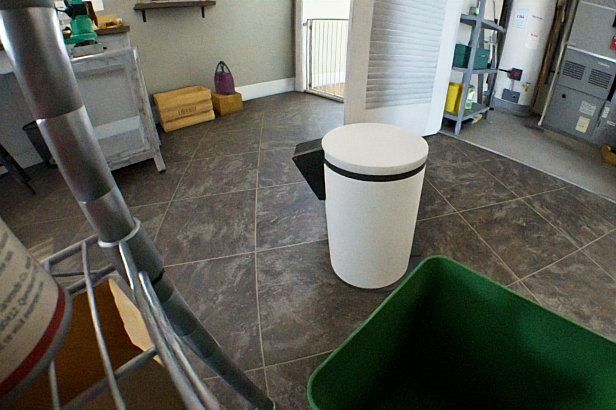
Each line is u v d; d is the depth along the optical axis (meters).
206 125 1.671
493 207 1.236
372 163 0.537
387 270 0.735
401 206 0.621
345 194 0.583
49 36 0.059
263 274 0.751
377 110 1.479
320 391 0.222
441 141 1.850
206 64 1.807
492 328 0.359
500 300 0.331
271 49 2.255
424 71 1.583
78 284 0.107
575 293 0.833
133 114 1.189
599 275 0.916
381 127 0.696
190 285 0.654
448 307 0.393
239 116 1.872
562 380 0.320
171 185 1.035
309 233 0.937
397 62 1.402
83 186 0.092
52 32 0.060
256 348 0.557
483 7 1.512
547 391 0.345
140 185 0.992
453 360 0.445
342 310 0.700
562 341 0.298
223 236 0.847
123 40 0.971
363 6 1.090
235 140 1.505
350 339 0.242
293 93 2.564
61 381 0.225
